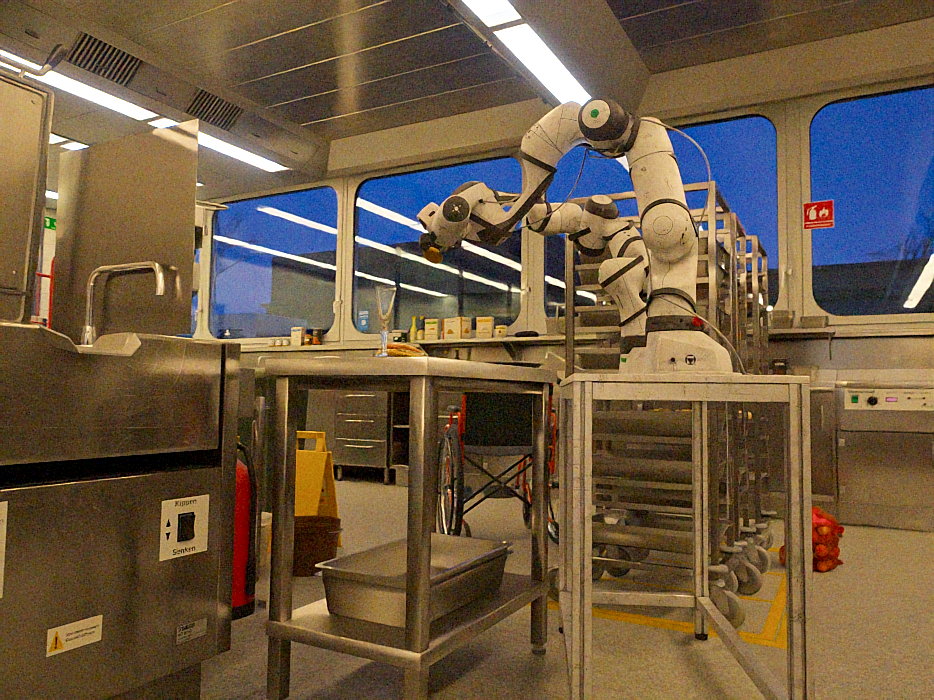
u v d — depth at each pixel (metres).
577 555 1.459
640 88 5.538
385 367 1.582
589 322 2.731
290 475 1.747
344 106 6.184
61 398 1.355
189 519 1.595
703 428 2.304
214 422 1.680
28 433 1.300
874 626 2.430
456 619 1.750
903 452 4.209
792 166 5.245
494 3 4.034
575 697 1.441
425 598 1.540
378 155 6.966
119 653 1.452
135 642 1.485
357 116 6.399
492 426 3.651
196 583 1.625
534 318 6.177
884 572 3.201
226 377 1.715
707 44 5.015
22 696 1.282
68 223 2.141
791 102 5.276
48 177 7.478
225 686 1.860
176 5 4.604
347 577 1.740
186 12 4.688
